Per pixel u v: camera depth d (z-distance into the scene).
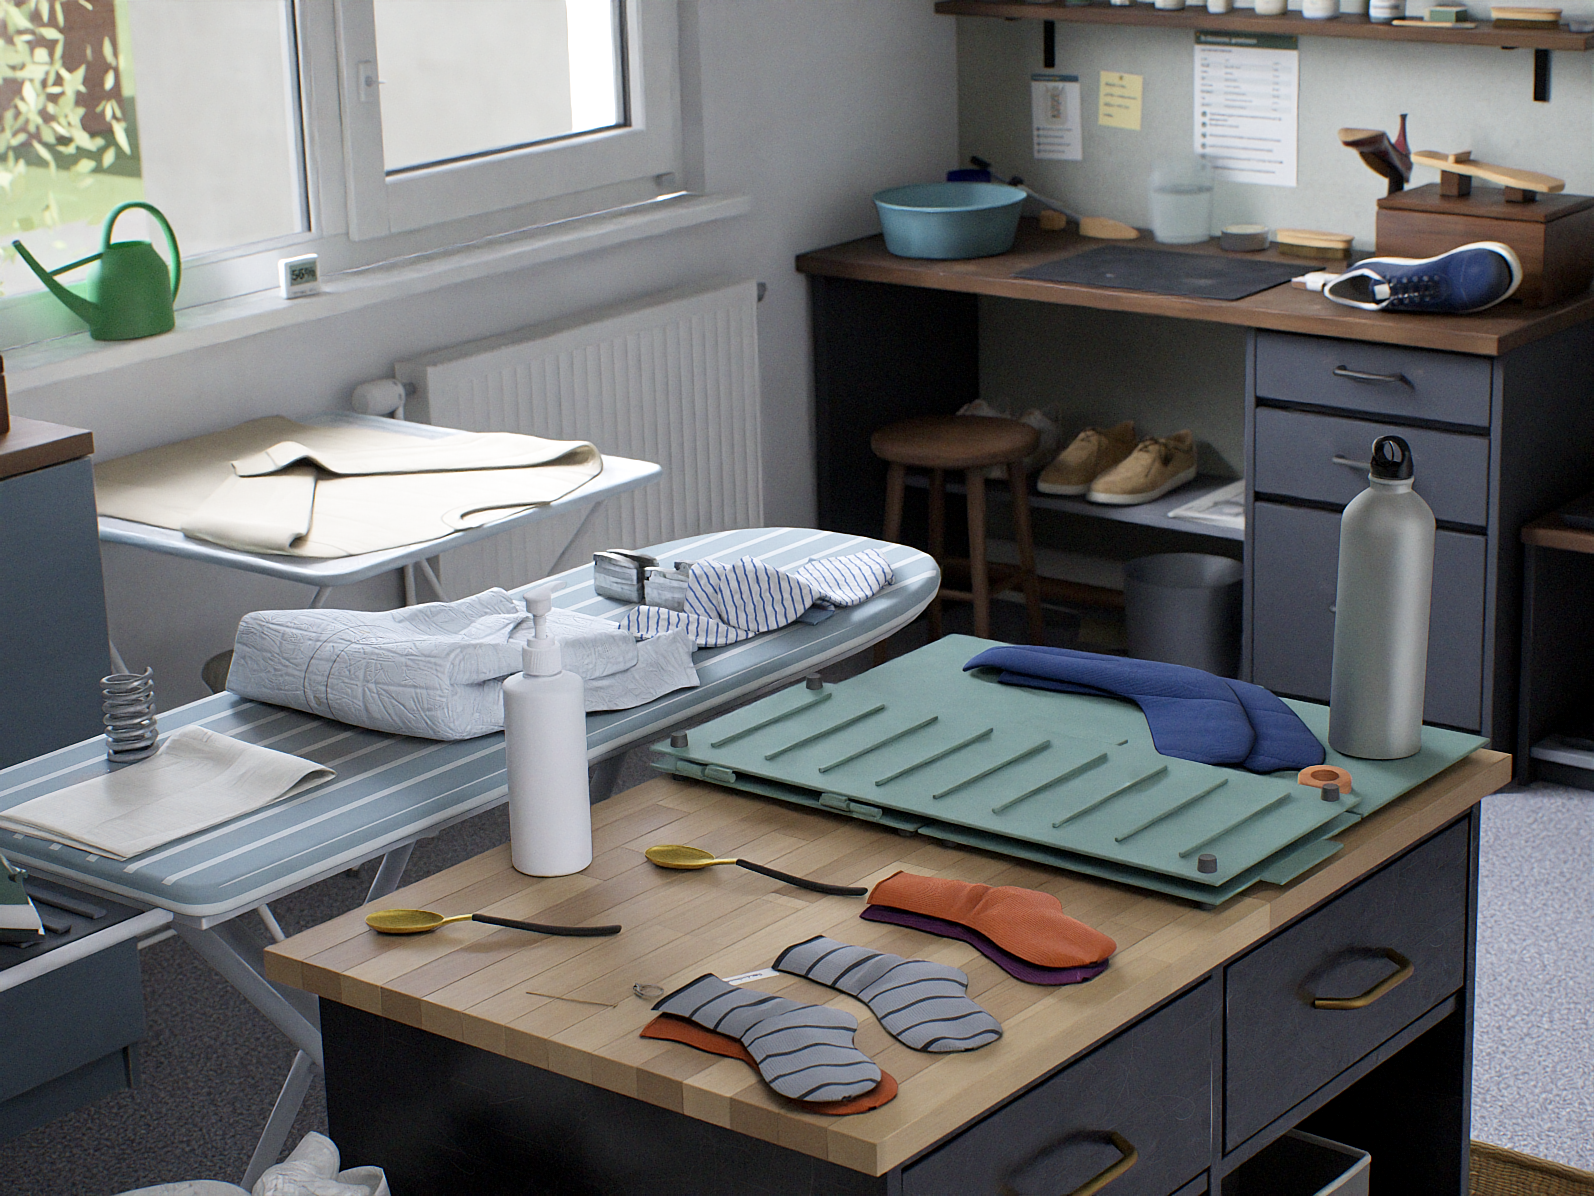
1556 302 5.245
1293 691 5.451
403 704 2.869
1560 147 5.449
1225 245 5.757
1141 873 2.599
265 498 4.383
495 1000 2.433
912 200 5.933
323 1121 4.236
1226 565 5.669
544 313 5.366
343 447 4.686
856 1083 2.235
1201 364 5.992
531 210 5.370
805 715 2.950
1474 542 5.170
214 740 2.864
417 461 4.551
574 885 2.652
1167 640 5.549
